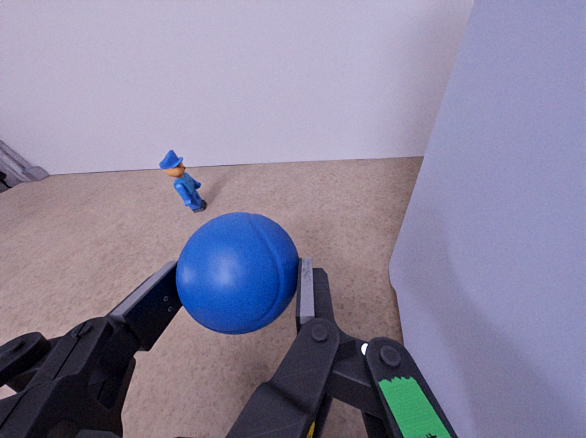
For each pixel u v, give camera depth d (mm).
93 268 236
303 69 271
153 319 80
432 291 94
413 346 114
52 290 219
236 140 360
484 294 60
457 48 237
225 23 246
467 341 66
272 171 360
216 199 314
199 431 123
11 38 282
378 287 179
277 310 84
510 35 54
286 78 281
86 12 252
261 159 383
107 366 64
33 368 56
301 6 227
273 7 231
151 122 354
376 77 268
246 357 150
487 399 55
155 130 364
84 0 244
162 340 166
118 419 58
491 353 55
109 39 271
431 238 99
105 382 64
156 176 403
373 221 239
